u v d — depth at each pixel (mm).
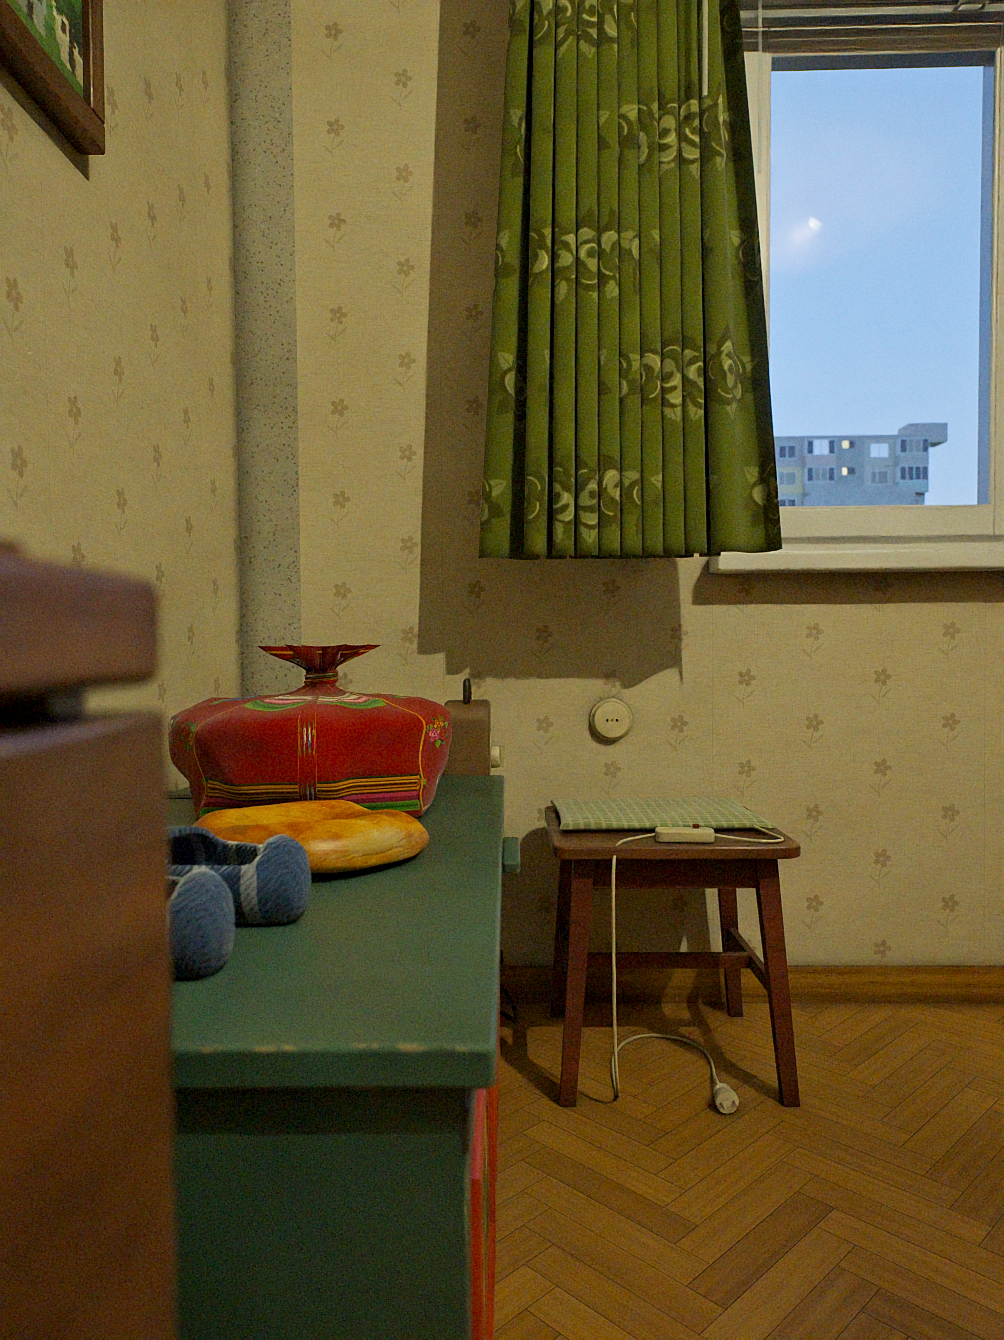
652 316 1549
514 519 1635
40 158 1060
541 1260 1064
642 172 1545
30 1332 152
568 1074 1417
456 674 1821
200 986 560
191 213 1563
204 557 1610
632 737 1821
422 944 634
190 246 1556
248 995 544
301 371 1808
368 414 1809
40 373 1052
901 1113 1390
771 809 1822
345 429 1810
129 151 1310
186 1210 490
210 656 1638
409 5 1786
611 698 1813
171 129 1475
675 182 1542
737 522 1545
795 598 1809
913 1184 1209
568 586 1814
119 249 1271
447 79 1789
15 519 995
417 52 1788
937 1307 988
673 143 1540
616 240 1548
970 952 1825
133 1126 193
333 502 1815
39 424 1049
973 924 1823
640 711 1819
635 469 1556
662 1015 1760
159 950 208
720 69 1529
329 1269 490
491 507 1607
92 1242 174
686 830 1421
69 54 1086
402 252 1799
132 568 1302
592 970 1820
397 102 1792
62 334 1105
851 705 1814
